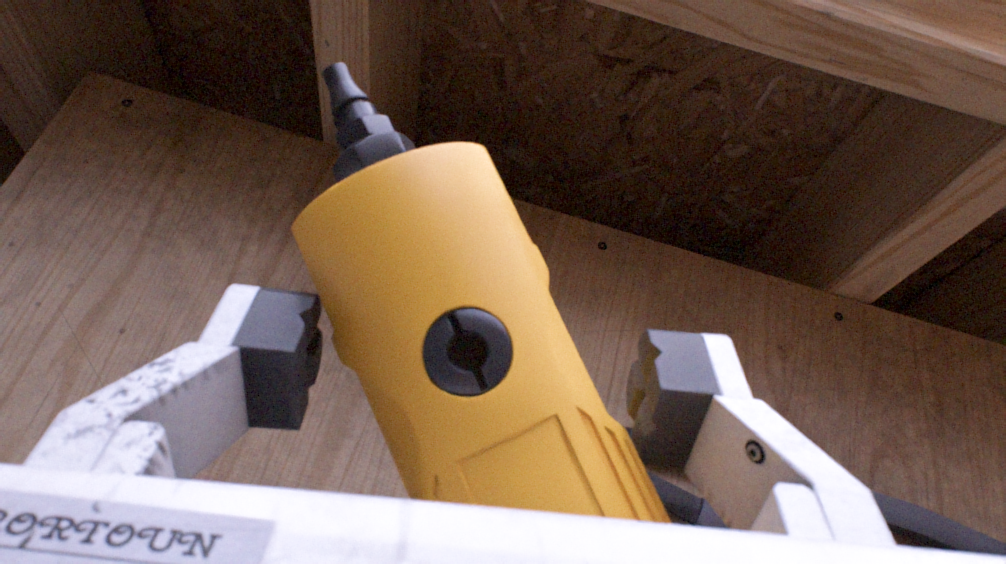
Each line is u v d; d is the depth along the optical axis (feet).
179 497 0.251
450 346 0.365
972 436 1.701
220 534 0.239
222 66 2.403
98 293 1.550
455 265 0.362
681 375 0.375
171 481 0.259
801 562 0.258
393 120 2.001
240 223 1.679
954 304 2.298
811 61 1.272
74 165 1.687
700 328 1.729
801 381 1.702
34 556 0.226
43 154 1.688
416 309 0.357
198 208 1.682
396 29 1.719
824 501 0.312
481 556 0.243
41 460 0.285
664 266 1.798
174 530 0.238
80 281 1.557
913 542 1.558
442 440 0.350
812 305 1.808
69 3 1.914
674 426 0.381
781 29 1.233
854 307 1.824
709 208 2.395
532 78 2.099
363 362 0.372
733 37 1.270
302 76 2.344
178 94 2.595
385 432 0.384
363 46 1.513
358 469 1.457
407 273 0.360
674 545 0.258
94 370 1.473
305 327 0.389
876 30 1.191
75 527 0.235
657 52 1.910
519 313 0.366
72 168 1.682
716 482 0.376
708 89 1.973
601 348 1.665
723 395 0.366
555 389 0.359
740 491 0.361
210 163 1.744
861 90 1.854
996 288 2.133
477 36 2.017
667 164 2.265
